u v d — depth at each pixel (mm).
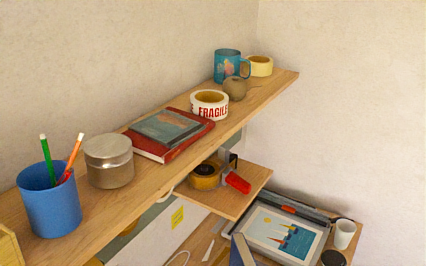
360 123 1377
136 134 816
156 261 1269
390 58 1224
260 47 1459
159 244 1251
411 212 1424
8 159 645
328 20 1276
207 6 1069
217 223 1513
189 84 1111
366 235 1581
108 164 644
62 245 549
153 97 969
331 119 1432
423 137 1278
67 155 764
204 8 1058
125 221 608
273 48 1431
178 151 776
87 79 750
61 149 745
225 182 1178
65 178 532
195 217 1455
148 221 1085
